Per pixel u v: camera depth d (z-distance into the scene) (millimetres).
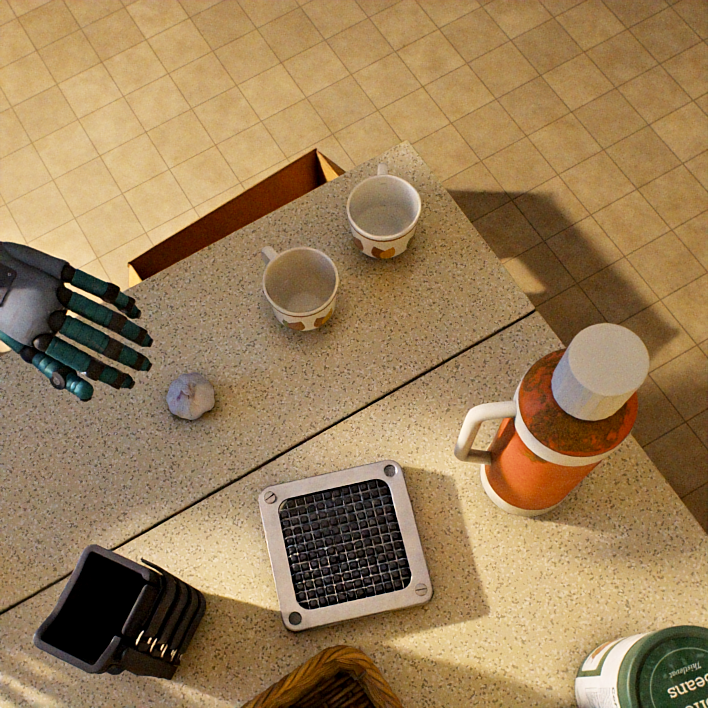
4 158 1869
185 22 1952
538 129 1801
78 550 812
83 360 648
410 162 921
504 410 615
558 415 577
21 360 878
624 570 772
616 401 531
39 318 629
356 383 845
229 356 864
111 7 1981
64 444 846
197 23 1949
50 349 639
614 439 584
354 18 1924
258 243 902
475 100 1834
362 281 880
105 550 606
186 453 835
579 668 741
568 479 658
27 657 783
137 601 599
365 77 1872
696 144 1765
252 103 1871
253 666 768
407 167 919
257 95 1876
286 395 846
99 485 830
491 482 767
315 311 798
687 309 1653
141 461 835
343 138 1827
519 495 730
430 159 1796
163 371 864
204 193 1807
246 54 1913
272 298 848
